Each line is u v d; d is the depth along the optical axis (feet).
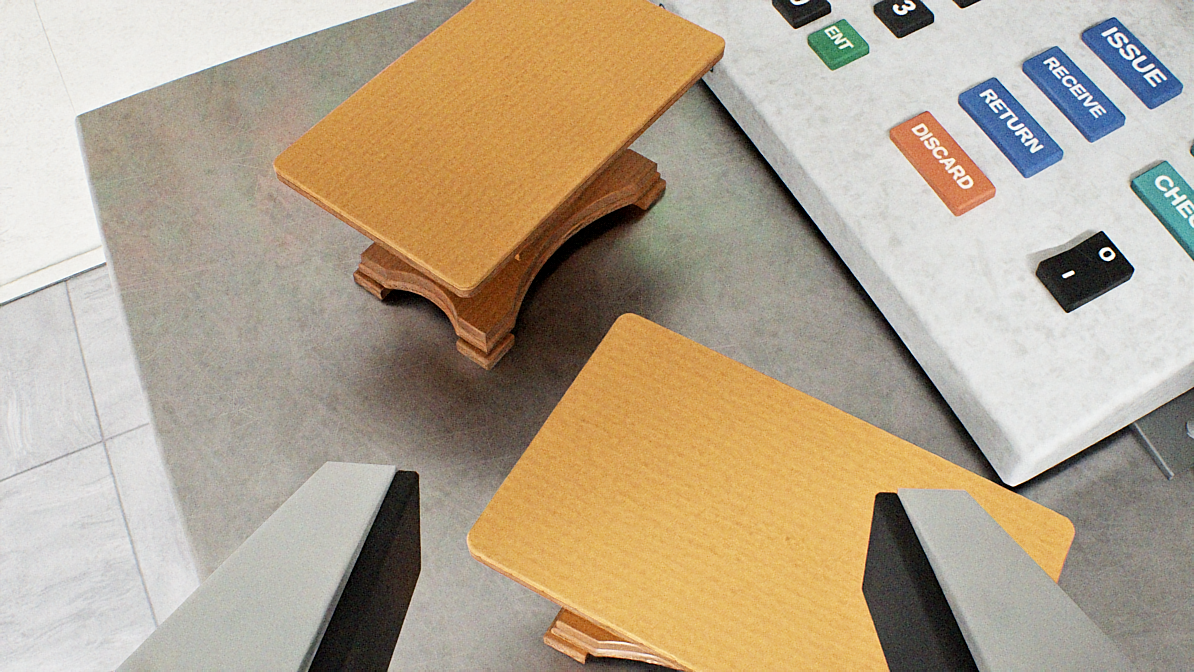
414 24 1.535
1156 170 1.204
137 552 4.308
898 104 1.323
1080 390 1.116
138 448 4.572
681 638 0.840
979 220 1.230
